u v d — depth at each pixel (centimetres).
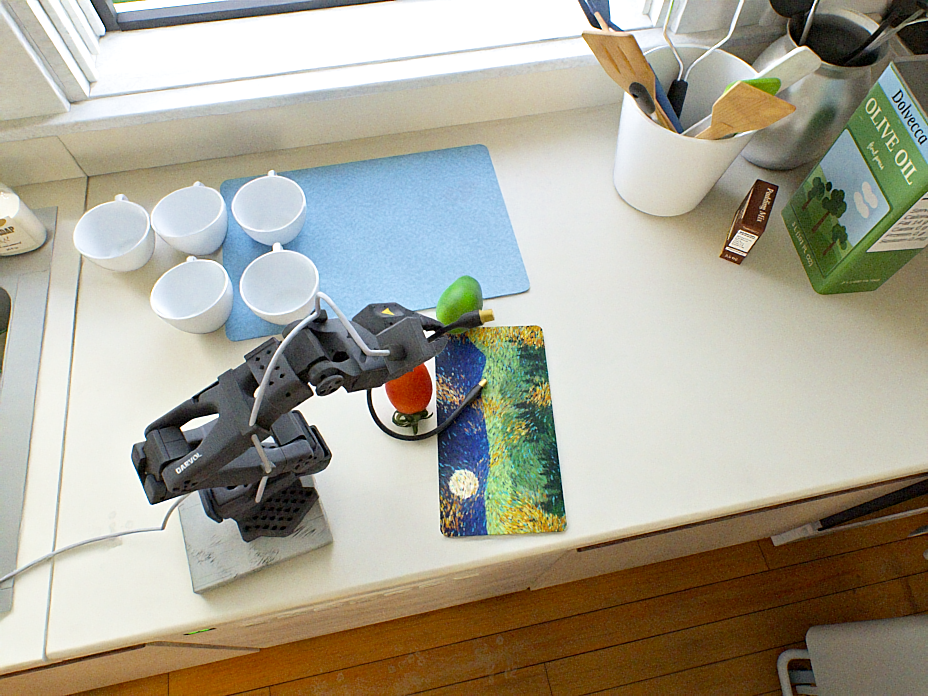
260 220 84.2
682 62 81.3
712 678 141.4
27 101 77.3
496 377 75.1
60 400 73.2
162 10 88.9
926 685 101.1
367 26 89.4
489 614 147.0
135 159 88.4
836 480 70.0
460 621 146.2
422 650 143.2
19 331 77.0
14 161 84.5
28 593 63.2
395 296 80.3
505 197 88.7
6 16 68.5
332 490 68.6
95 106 80.2
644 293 81.4
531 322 79.1
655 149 75.5
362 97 87.0
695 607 148.4
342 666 141.5
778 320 79.8
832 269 77.9
